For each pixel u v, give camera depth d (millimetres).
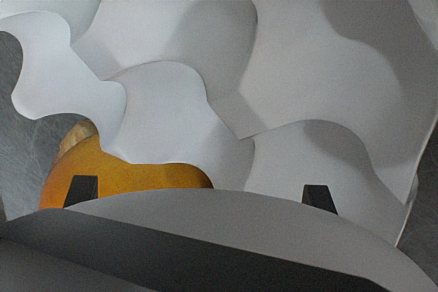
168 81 245
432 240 245
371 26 190
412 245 254
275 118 191
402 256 88
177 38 213
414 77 181
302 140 229
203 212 80
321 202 115
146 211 81
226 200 84
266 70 190
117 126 251
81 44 214
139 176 246
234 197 86
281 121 192
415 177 192
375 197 224
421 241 249
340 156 232
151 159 251
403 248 258
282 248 75
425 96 175
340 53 194
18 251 79
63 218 77
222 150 247
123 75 228
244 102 189
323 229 82
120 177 246
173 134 253
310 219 84
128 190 243
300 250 76
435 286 87
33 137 369
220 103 195
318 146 232
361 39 193
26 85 267
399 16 183
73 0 229
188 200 84
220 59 204
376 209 222
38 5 232
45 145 368
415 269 86
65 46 268
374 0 184
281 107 192
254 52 186
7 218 484
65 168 256
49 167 384
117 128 250
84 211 84
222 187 239
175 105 251
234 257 56
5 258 79
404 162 172
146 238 65
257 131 195
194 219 78
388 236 212
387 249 86
